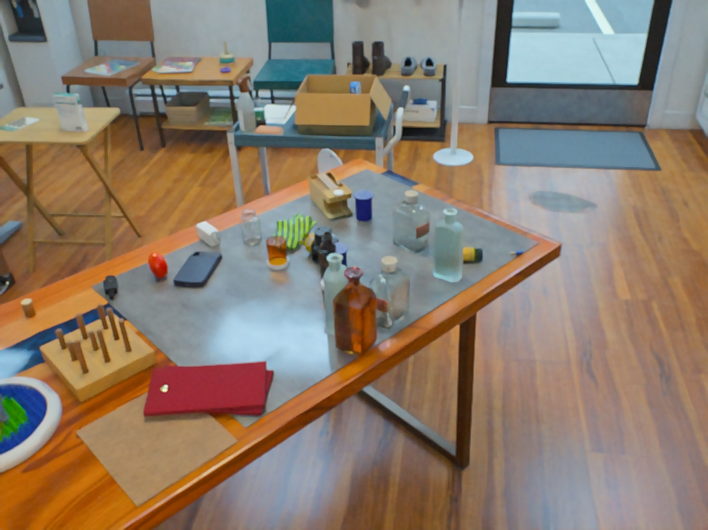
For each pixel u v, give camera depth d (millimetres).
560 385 2453
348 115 2645
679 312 2786
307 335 1513
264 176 3222
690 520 1974
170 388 1350
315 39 4230
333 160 3449
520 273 1715
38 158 4270
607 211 3501
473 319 1856
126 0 4294
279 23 4210
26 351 1500
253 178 3943
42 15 4206
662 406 2353
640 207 3526
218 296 1647
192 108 4223
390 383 2487
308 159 4141
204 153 4261
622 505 2023
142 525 1141
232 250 1822
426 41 4311
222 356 1462
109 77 4095
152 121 4744
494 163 4018
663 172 3856
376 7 4244
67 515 1139
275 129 2725
